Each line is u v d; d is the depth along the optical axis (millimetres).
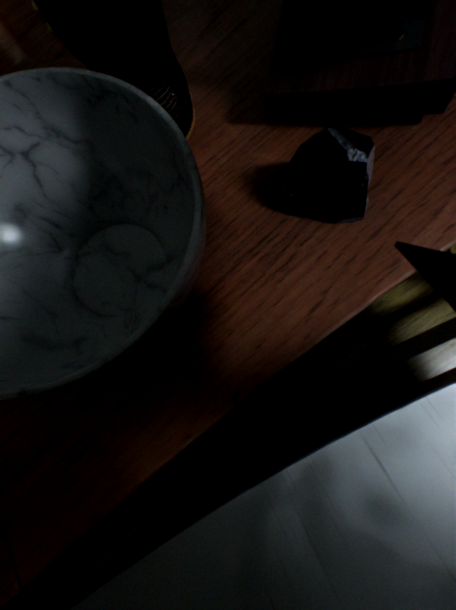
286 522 243
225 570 244
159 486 664
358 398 825
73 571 658
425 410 245
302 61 172
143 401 163
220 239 178
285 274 167
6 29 242
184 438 156
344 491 241
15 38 239
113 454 160
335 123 183
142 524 845
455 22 157
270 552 241
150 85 171
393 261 159
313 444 273
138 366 168
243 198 182
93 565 675
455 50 154
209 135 197
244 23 211
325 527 239
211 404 157
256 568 241
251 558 242
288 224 173
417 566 227
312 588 233
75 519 156
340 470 245
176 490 848
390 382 822
